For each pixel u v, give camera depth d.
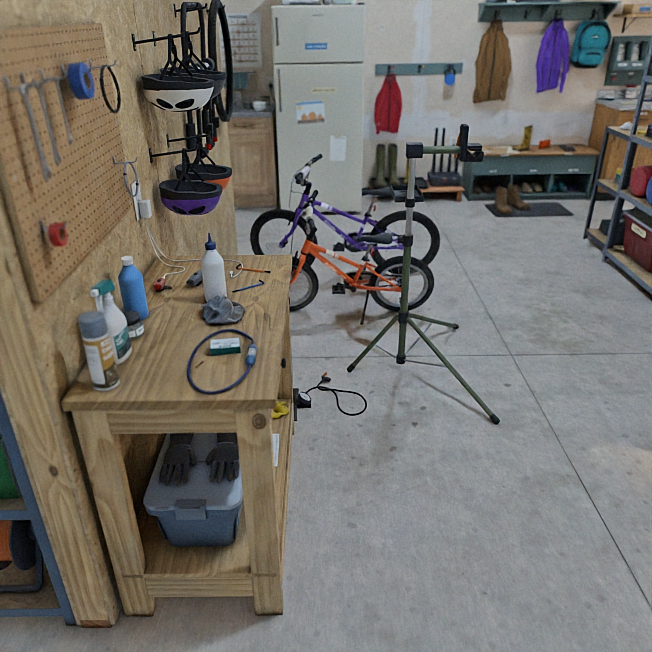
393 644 1.817
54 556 1.738
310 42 4.900
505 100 5.871
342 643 1.822
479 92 5.695
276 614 1.908
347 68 4.994
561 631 1.847
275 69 4.998
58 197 1.462
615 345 3.393
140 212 2.149
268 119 5.397
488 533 2.195
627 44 5.605
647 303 3.864
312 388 3.038
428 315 3.759
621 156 5.617
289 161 5.363
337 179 5.441
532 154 5.698
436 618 1.892
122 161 1.934
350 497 2.367
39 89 1.294
